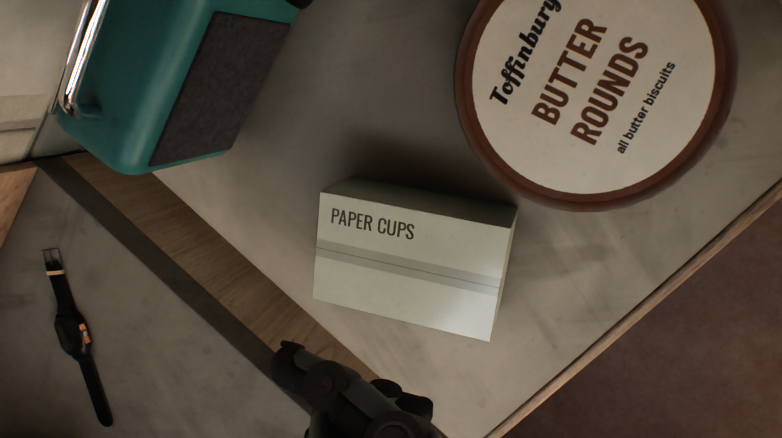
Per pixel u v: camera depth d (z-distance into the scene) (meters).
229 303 0.646
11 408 0.737
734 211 0.426
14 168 0.590
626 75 0.357
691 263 0.445
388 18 0.465
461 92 0.390
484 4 0.371
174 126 0.400
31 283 0.665
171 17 0.351
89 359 0.662
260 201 0.544
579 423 1.481
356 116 0.495
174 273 0.626
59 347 0.679
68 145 0.659
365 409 0.189
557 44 0.364
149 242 0.638
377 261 0.446
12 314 0.689
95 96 0.381
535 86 0.375
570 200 0.387
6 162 0.592
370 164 0.502
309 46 0.491
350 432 0.189
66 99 0.348
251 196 0.546
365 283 0.454
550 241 0.473
